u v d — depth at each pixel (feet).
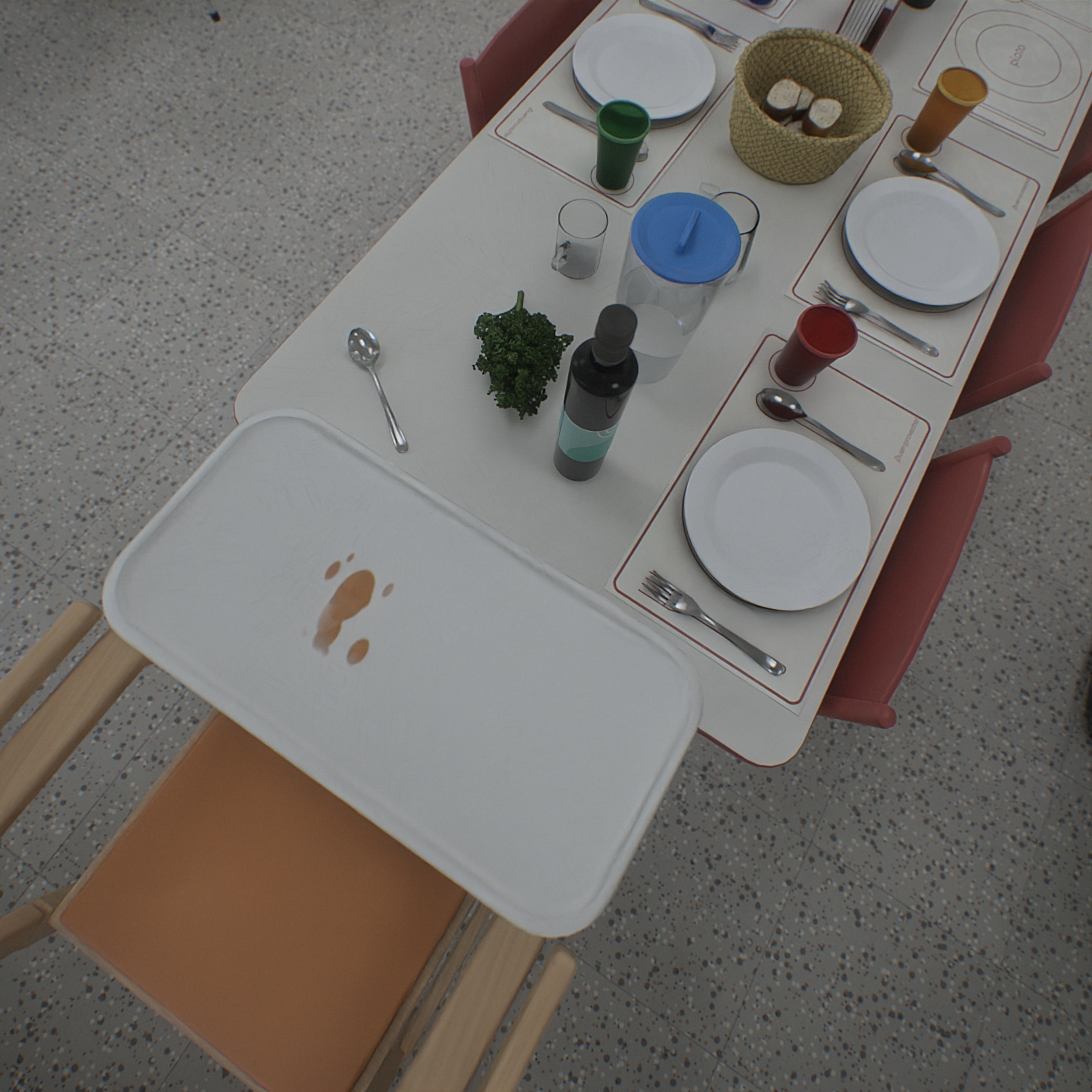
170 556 1.557
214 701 1.440
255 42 5.649
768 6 3.360
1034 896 3.788
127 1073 3.242
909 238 2.871
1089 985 3.653
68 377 4.478
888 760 3.989
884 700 2.051
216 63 5.537
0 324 4.578
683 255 1.911
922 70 3.275
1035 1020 3.579
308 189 5.155
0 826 1.414
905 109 3.183
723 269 1.895
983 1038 3.534
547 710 1.497
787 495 2.415
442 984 2.815
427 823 1.402
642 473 2.437
